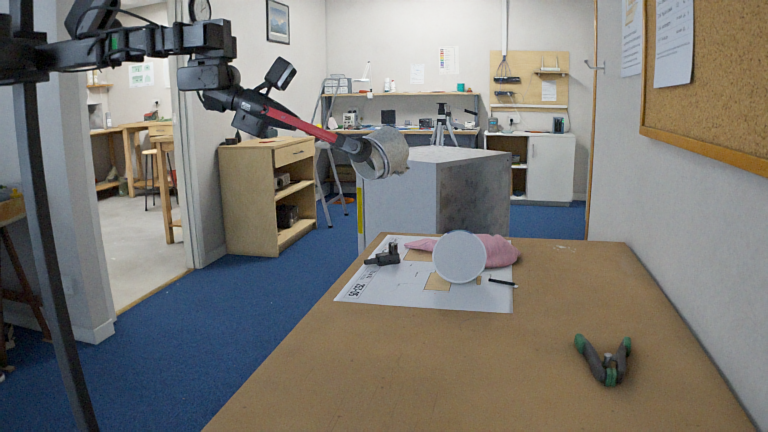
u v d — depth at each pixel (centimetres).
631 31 111.5
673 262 82.4
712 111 63.3
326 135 76.8
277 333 240.0
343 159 578.0
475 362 64.6
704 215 69.0
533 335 71.4
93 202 231.0
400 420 52.8
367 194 211.7
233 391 189.7
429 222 188.3
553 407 53.9
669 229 85.5
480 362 64.6
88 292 218.3
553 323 75.0
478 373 61.9
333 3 537.1
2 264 228.4
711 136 63.9
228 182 349.7
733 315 56.8
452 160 187.3
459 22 514.0
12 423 154.5
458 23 514.5
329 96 558.7
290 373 62.5
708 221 67.4
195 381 195.6
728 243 60.0
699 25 66.1
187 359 213.0
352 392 58.3
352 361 65.5
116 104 628.6
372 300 85.4
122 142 640.1
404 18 525.2
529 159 492.4
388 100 550.6
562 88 506.3
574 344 68.1
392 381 60.6
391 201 201.6
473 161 195.2
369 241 216.2
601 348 66.5
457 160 188.5
